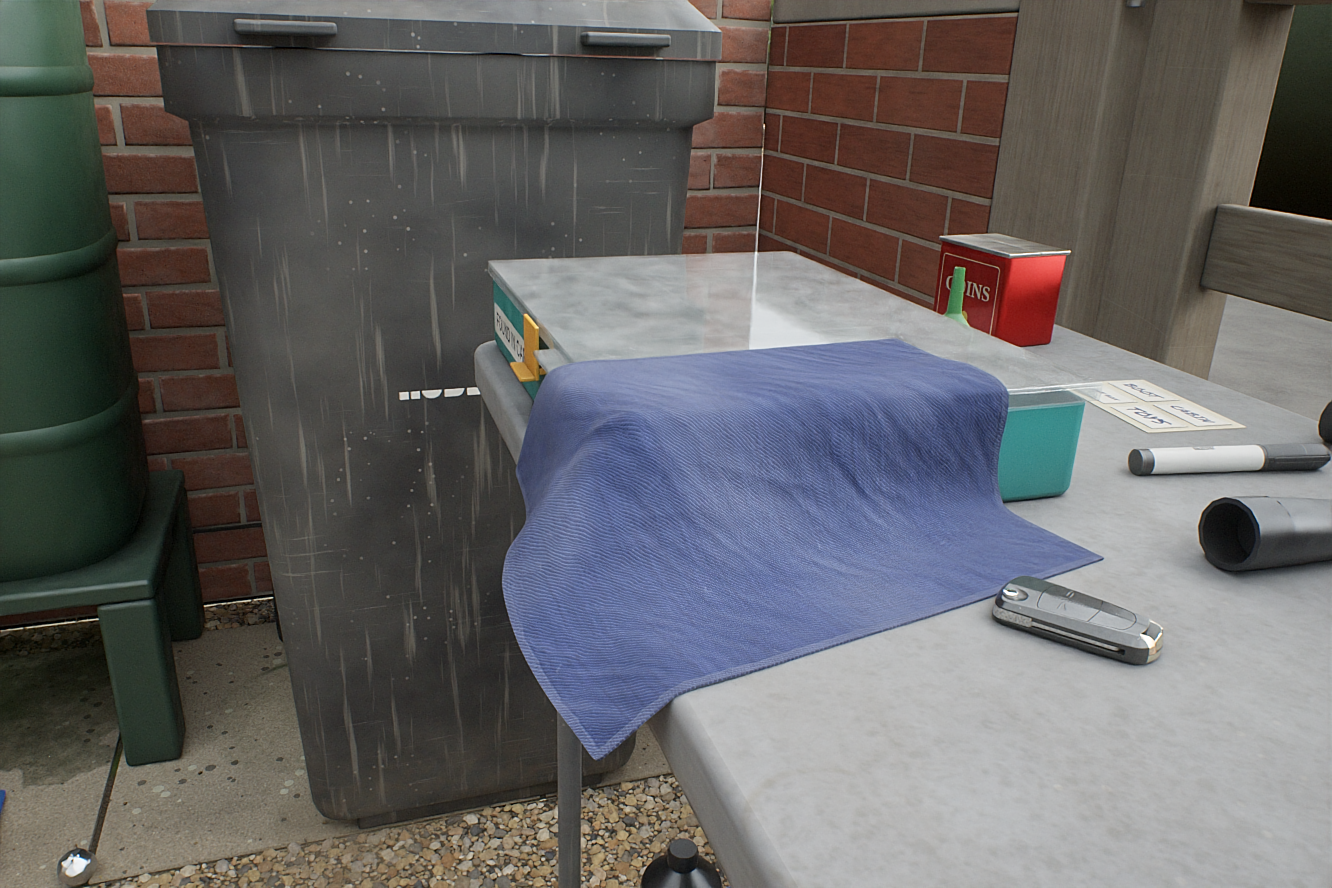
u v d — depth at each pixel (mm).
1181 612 496
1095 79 1108
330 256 1063
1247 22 957
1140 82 1106
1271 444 673
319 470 1147
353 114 1003
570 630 474
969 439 579
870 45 1542
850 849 340
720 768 378
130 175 1632
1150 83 1055
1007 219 1270
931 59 1395
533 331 689
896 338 674
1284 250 951
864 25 1554
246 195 1016
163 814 1387
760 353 630
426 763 1344
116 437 1413
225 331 1760
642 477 505
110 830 1357
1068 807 362
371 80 998
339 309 1086
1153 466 655
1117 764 386
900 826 351
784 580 509
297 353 1090
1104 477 658
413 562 1227
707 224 1962
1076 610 468
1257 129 1003
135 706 1439
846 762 382
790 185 1843
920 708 416
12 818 1372
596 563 491
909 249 1487
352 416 1135
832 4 1642
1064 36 1148
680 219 1177
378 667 1267
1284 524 521
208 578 1901
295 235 1044
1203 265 1042
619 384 558
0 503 1317
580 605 481
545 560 491
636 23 1056
